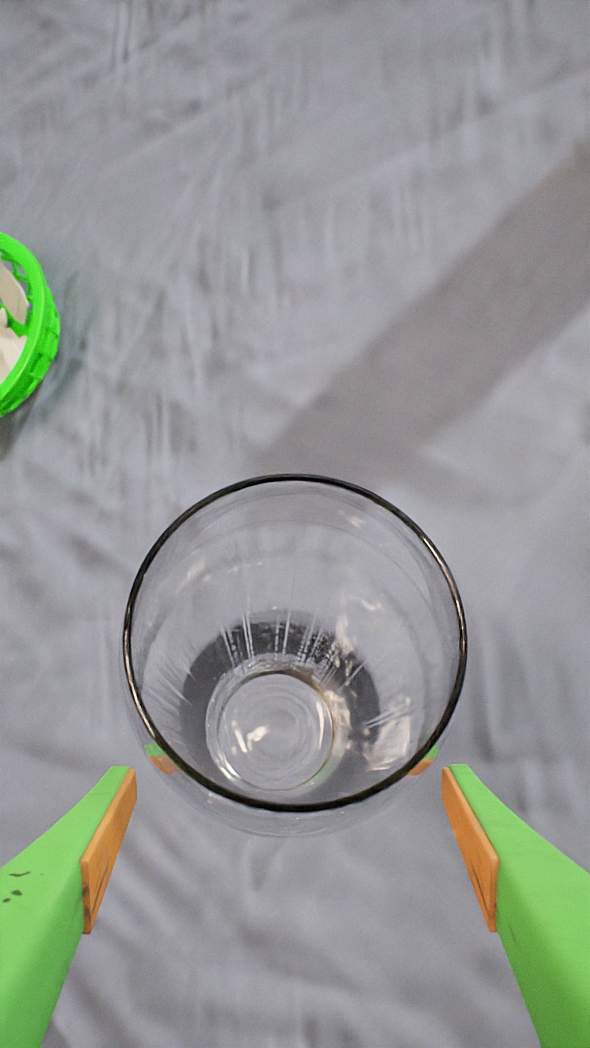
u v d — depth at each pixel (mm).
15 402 489
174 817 418
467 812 127
